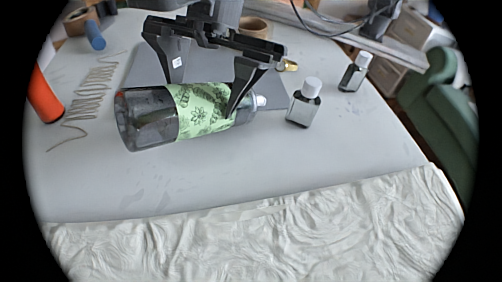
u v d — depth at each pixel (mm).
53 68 378
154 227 197
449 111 1018
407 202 238
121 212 223
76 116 302
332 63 466
